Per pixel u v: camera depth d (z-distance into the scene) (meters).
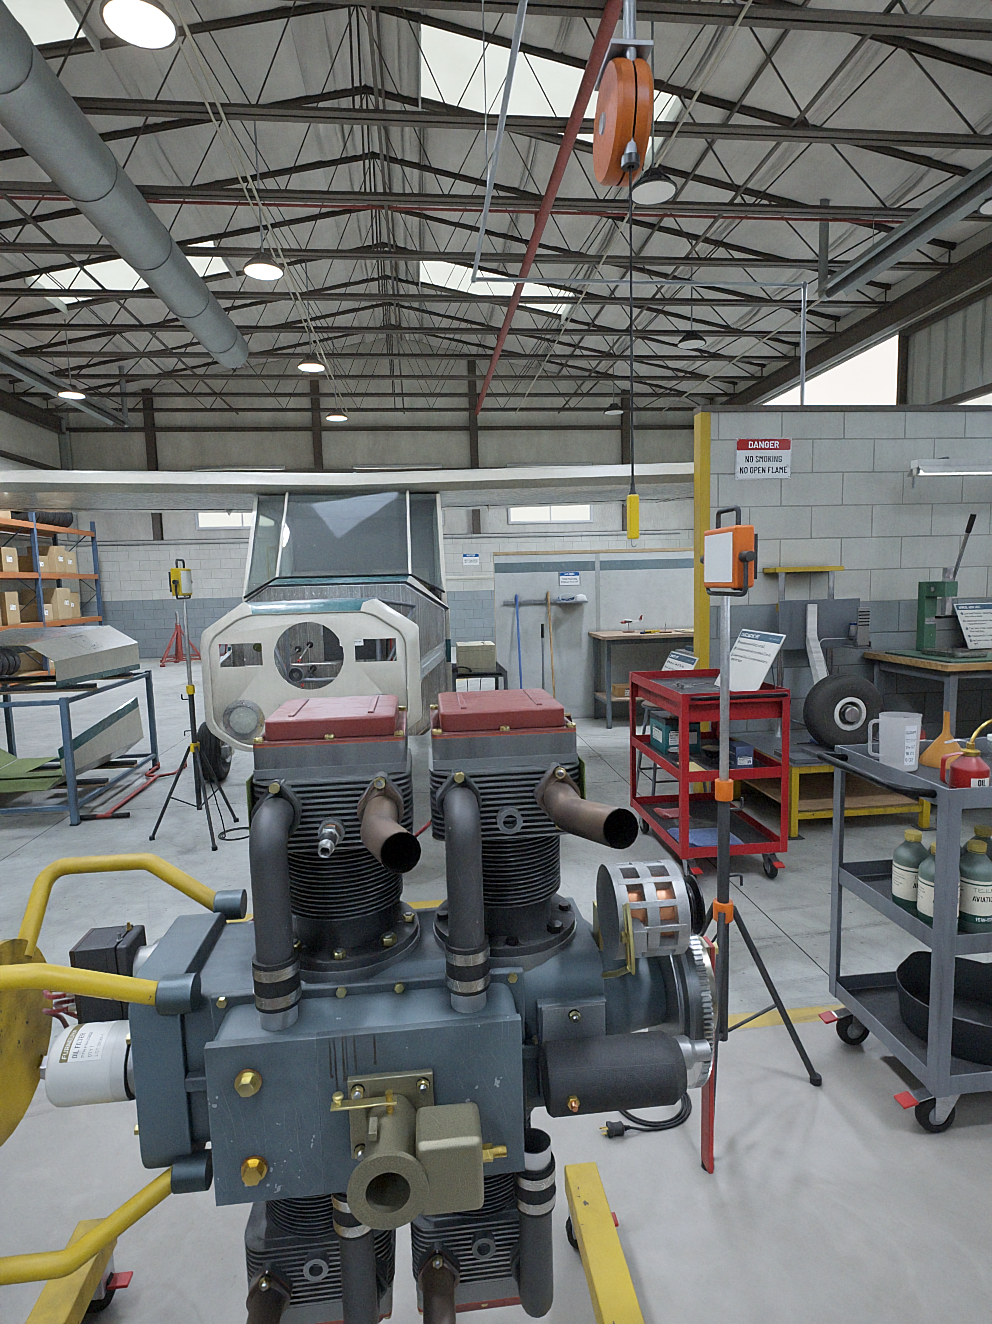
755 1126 1.863
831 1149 1.782
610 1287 1.286
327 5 6.384
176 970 0.891
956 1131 1.829
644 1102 0.842
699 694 3.212
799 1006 2.374
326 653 3.414
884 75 6.160
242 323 12.663
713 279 10.200
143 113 5.323
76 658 4.744
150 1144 0.877
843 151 7.191
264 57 6.776
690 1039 0.909
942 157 7.042
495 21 6.335
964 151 6.870
